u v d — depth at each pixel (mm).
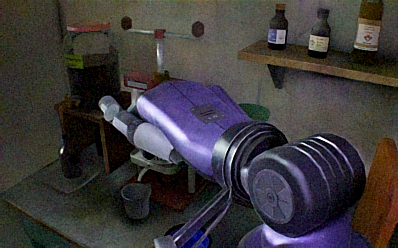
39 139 1444
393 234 900
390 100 890
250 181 299
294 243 265
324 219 260
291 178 249
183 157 386
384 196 557
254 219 985
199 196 1087
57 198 1052
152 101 431
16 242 1422
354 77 732
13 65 1234
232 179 327
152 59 1242
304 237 262
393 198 507
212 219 985
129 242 891
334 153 269
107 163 1172
